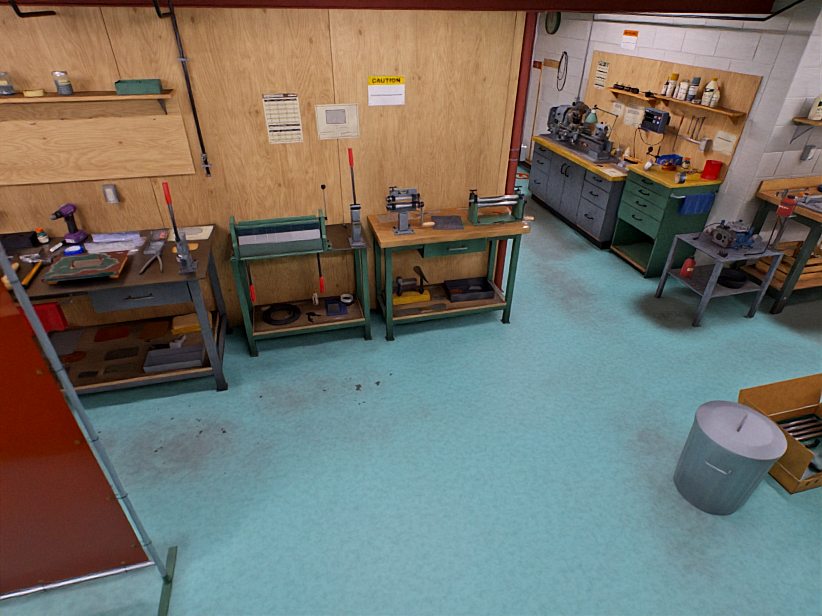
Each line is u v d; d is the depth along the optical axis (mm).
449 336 3768
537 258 4934
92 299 2667
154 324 3497
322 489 2579
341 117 3188
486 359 3533
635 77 5046
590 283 4510
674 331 3867
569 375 3394
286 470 2679
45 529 1808
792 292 4419
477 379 3345
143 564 2054
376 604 2092
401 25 2994
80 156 2907
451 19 3048
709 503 2448
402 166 3477
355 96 3144
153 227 3256
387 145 3368
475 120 3435
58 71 2586
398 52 3071
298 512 2462
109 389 2996
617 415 3071
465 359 3530
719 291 3861
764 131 3801
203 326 2932
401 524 2413
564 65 6264
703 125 4318
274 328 3483
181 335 3340
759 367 3497
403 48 3066
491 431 2942
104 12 2594
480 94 3346
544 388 3276
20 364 1437
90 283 2634
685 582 2190
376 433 2916
